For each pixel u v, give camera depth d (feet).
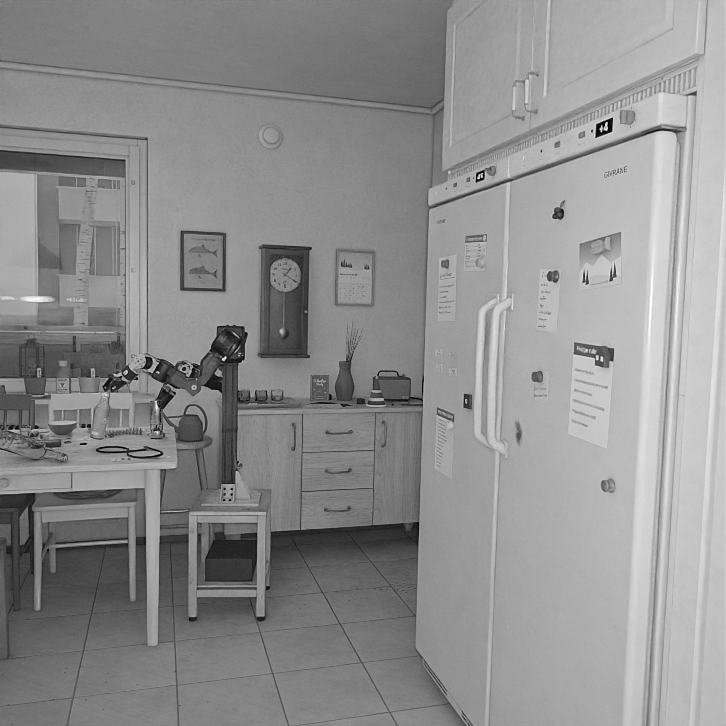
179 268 12.643
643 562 4.593
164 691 8.027
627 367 4.649
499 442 6.243
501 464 6.356
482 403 6.732
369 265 13.585
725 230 4.100
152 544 8.932
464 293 7.133
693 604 4.322
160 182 12.434
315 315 13.401
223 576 9.970
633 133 4.605
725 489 4.079
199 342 12.847
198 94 12.489
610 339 4.825
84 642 9.135
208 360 9.457
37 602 10.019
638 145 4.546
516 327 6.094
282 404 12.135
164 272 12.578
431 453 7.989
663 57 4.587
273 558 12.320
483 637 6.703
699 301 4.278
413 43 10.313
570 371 5.293
